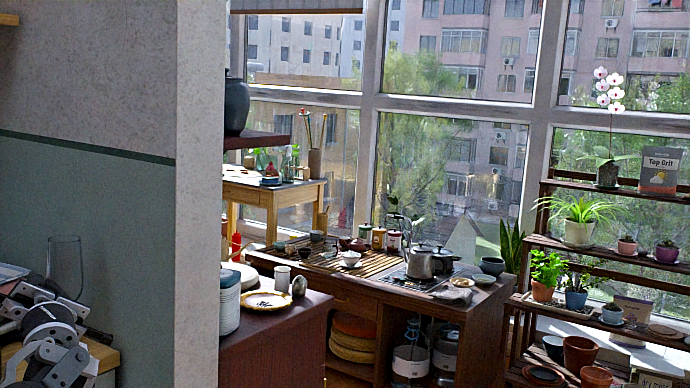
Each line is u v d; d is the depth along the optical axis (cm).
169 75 99.1
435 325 308.9
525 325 288.4
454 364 272.7
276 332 131.1
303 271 280.7
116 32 104.8
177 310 105.2
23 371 104.7
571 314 245.2
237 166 387.0
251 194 331.3
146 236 107.0
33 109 121.1
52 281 80.9
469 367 254.7
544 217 290.0
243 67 428.3
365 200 383.3
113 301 114.4
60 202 119.9
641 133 295.9
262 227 434.0
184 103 99.7
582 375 249.0
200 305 109.7
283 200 332.4
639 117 293.7
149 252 107.1
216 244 110.8
